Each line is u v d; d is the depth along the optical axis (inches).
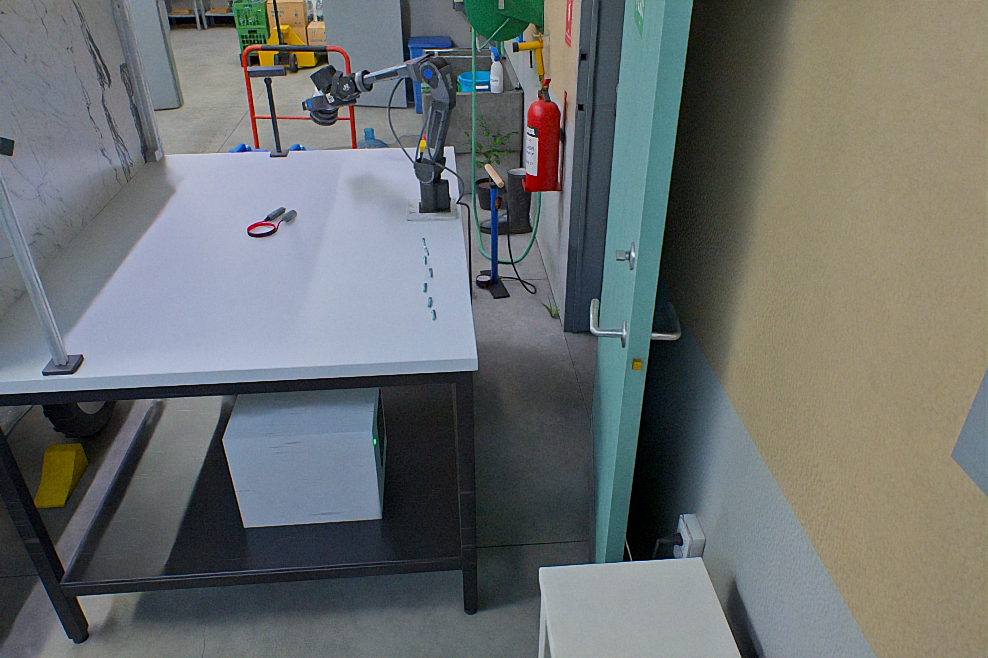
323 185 96.22
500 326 130.21
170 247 80.54
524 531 89.92
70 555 86.93
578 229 118.60
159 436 91.12
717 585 58.19
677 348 65.71
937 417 30.98
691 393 62.43
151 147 104.58
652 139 44.27
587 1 101.04
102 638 77.54
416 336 65.08
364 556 75.13
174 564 74.32
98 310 69.06
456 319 67.52
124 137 96.97
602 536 67.18
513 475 98.22
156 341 64.49
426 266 76.54
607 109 108.94
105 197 90.61
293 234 83.33
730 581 55.38
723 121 52.90
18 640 77.36
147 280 74.08
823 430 40.51
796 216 42.56
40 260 75.21
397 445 89.59
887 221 33.87
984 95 27.55
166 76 242.76
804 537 43.28
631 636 48.08
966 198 28.71
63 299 70.84
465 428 66.54
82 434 100.48
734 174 51.33
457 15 242.17
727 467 54.94
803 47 40.96
